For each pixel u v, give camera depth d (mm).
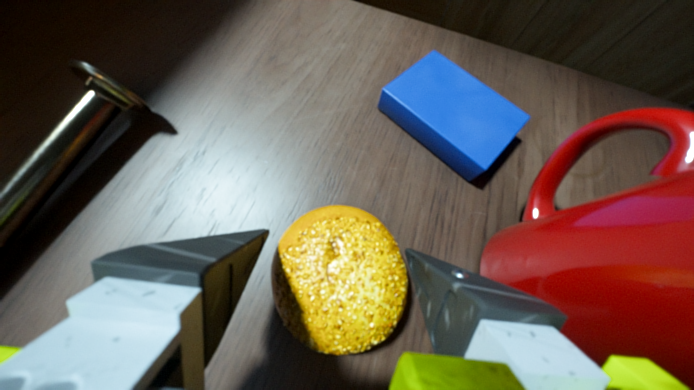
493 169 161
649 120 80
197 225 131
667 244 56
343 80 181
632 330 62
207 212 135
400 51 199
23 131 145
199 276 52
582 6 895
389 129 167
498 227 145
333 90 177
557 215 99
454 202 149
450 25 1115
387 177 152
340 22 208
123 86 126
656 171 76
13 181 109
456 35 213
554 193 125
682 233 54
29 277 115
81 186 135
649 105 198
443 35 212
